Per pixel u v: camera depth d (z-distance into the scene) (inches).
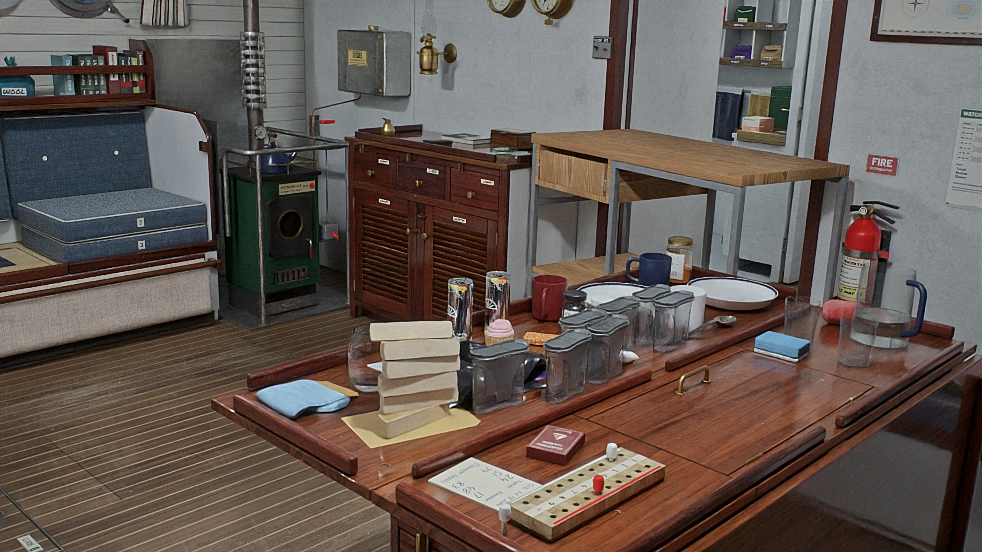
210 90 188.38
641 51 155.36
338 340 163.65
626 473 54.18
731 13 236.05
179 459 118.75
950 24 111.19
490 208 145.92
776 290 90.89
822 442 61.28
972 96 111.21
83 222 150.88
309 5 198.67
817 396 68.90
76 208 157.67
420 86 178.65
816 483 59.42
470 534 47.74
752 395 68.69
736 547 52.82
